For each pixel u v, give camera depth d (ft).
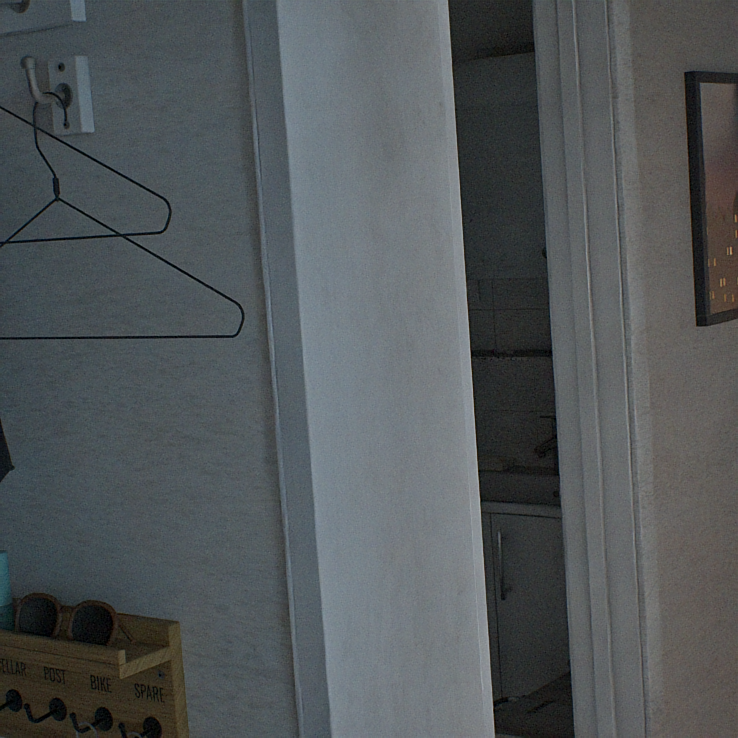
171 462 4.293
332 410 4.031
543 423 13.798
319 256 3.983
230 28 3.969
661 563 8.181
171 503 4.314
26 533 4.701
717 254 8.593
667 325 8.218
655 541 8.036
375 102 4.171
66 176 4.399
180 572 4.327
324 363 4.003
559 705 9.899
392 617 4.250
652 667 8.018
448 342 4.460
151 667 4.374
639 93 7.942
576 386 8.010
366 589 4.154
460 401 4.512
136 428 4.359
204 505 4.239
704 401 8.592
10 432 4.686
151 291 4.256
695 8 8.464
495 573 12.507
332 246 4.026
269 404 4.051
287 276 3.935
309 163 3.948
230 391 4.128
